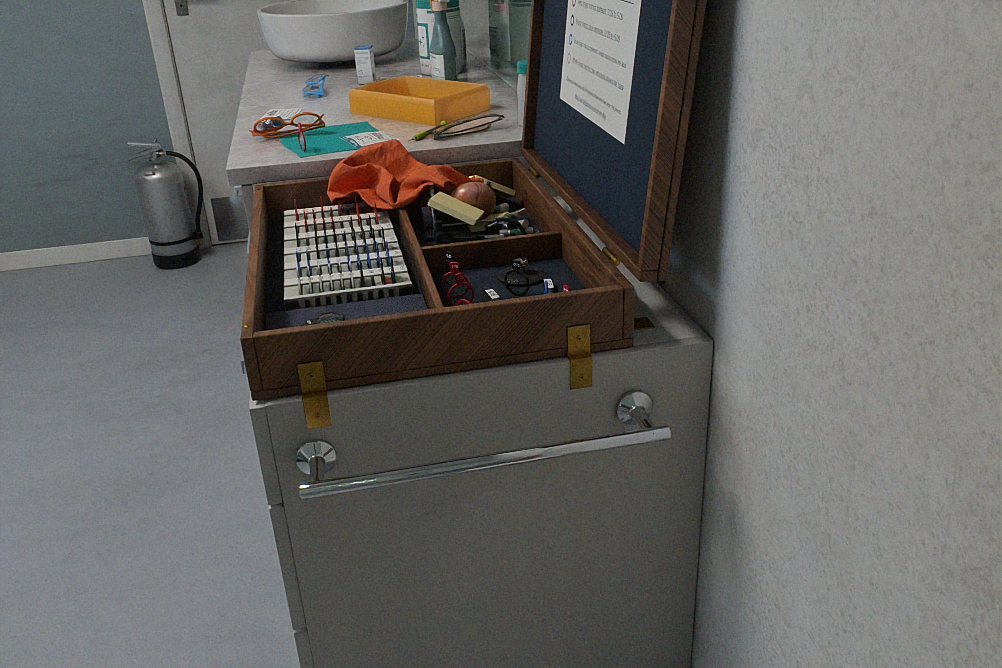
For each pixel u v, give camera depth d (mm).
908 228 704
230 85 3545
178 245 3551
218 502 2182
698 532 1232
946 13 631
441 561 1158
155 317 3178
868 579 831
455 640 1222
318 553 1111
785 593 1004
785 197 886
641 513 1195
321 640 1172
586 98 1272
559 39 1390
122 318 3183
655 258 1044
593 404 1102
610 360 1080
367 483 991
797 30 823
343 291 1192
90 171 3568
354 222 1451
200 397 2650
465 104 1750
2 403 2670
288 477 1054
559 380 1077
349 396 1025
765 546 1039
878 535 804
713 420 1139
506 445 1101
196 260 3629
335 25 2223
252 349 986
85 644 1781
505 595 1207
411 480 1002
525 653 1261
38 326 3153
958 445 681
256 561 1982
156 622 1827
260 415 1014
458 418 1069
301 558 1109
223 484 2249
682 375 1112
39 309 3287
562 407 1095
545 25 1462
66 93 3427
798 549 959
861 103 742
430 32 2117
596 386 1092
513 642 1247
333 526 1098
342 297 1194
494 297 1179
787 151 870
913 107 679
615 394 1103
